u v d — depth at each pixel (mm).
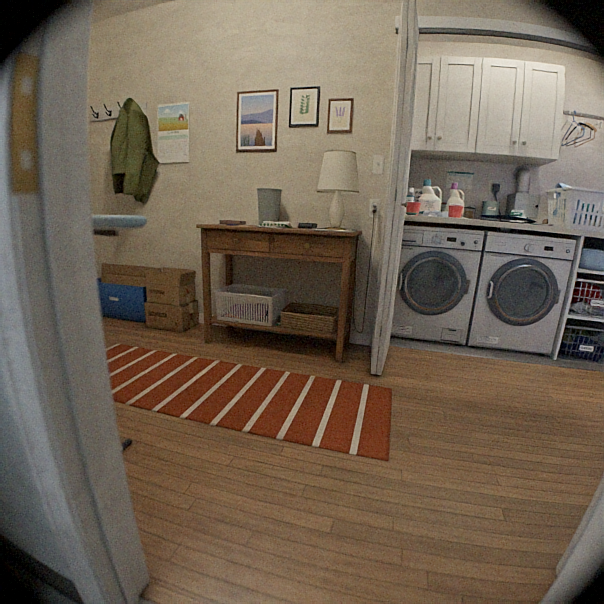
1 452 567
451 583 792
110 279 2851
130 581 673
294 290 2491
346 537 937
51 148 427
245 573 813
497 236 2230
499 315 2336
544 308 2236
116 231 869
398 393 1781
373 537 937
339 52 2007
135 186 2416
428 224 2966
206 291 2234
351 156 1942
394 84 1967
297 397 1687
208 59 2215
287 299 2524
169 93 2347
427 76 2368
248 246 2082
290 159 2260
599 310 2283
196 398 1632
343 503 1061
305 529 959
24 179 406
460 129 2409
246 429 1415
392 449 1335
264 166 2316
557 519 972
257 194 2203
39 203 435
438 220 2266
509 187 2736
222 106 2279
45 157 421
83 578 597
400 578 811
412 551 891
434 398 1743
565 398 1758
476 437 1420
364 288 2355
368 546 908
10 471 576
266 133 2248
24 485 573
